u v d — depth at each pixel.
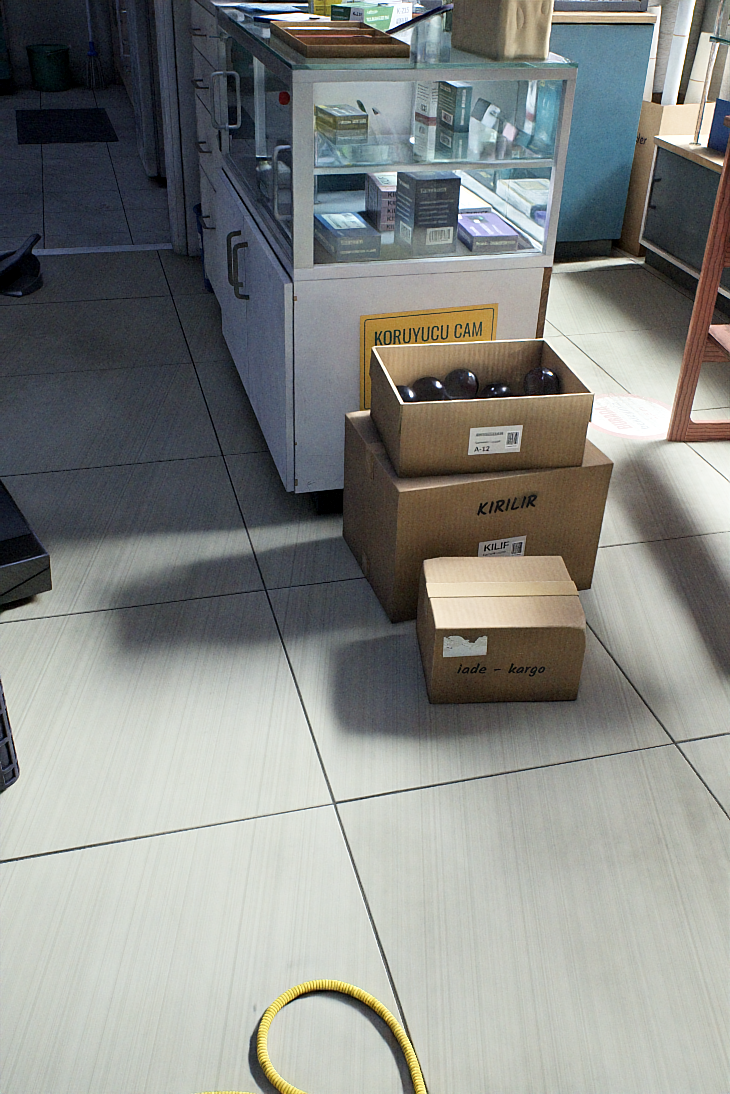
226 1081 1.260
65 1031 1.308
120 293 3.585
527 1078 1.275
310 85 1.858
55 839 1.565
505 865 1.550
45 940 1.418
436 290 2.131
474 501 1.946
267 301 2.248
